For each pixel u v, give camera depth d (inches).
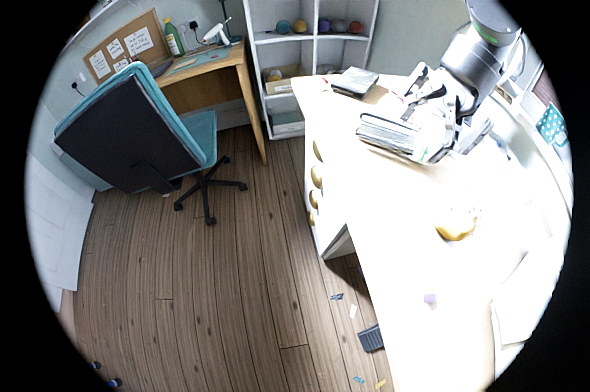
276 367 22.45
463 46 3.83
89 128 9.80
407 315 5.41
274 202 40.82
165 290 29.40
